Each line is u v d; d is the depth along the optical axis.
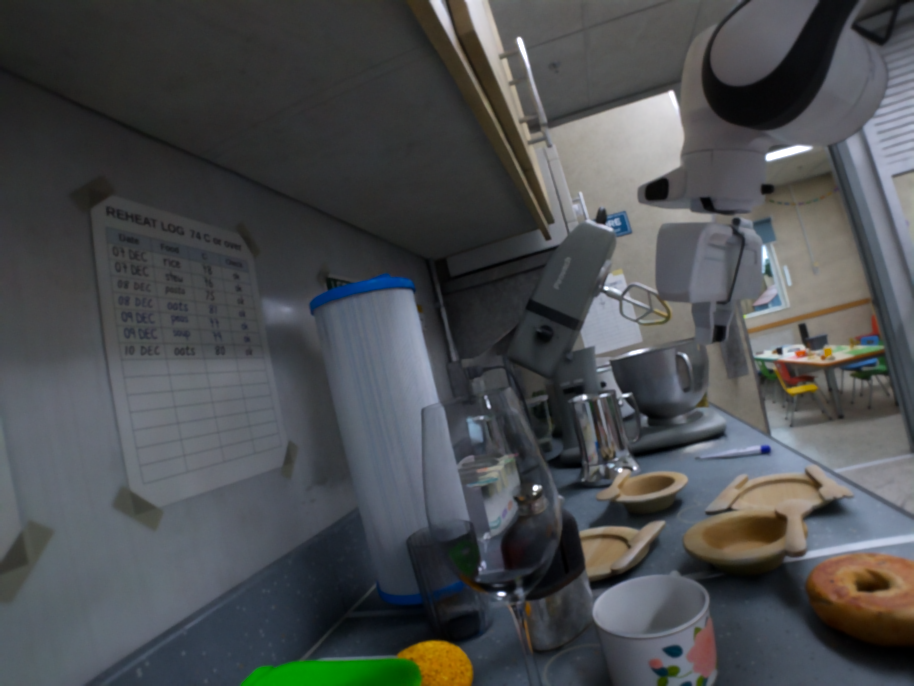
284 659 0.414
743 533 0.447
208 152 0.500
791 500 0.438
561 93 2.763
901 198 4.787
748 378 1.662
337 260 0.784
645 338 1.769
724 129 0.422
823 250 6.073
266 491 0.496
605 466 0.802
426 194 0.803
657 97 1.744
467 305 1.278
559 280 1.023
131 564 0.328
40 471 0.285
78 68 0.331
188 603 0.364
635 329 1.778
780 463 0.648
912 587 0.276
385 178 0.700
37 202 0.322
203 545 0.397
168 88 0.382
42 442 0.291
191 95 0.401
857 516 0.431
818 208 6.083
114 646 0.299
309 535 0.542
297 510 0.535
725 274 0.455
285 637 0.425
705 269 0.424
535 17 2.023
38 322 0.306
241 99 0.429
